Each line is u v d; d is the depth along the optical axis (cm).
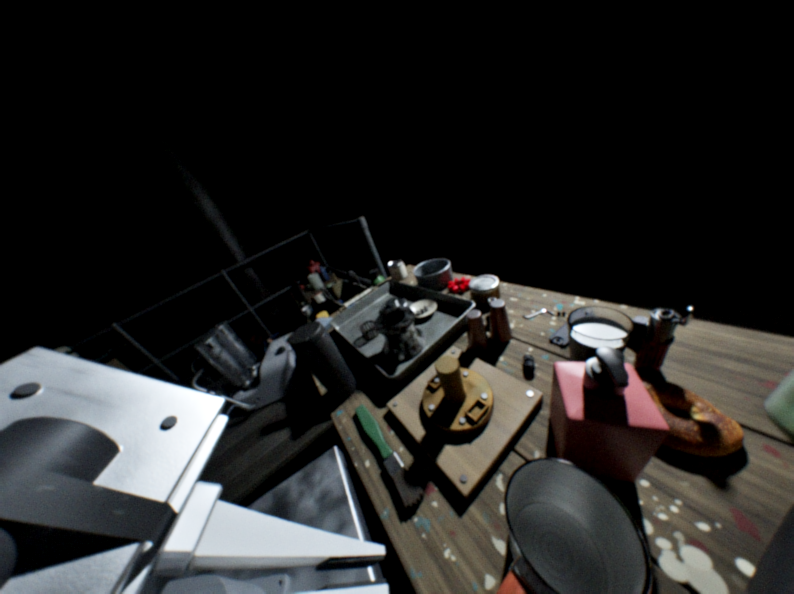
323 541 9.5
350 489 31.4
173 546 6.8
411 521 26.3
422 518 26.2
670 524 18.7
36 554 5.1
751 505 17.6
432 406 35.9
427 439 33.2
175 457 8.3
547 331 44.3
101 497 6.1
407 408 39.3
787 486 17.6
